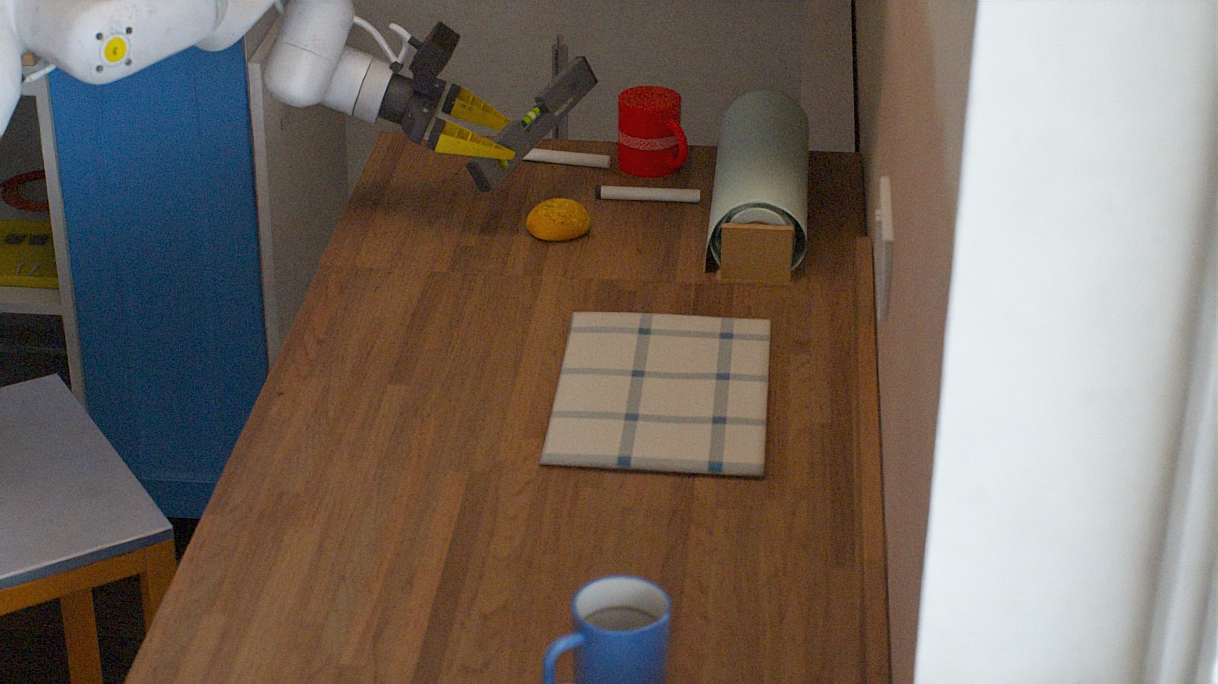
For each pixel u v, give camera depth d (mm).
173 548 2242
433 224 2584
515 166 2738
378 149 2782
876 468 1972
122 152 3241
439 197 2653
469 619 1877
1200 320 1303
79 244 3311
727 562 1959
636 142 2691
